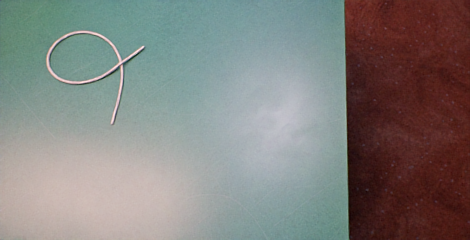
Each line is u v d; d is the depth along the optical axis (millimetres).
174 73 621
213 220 545
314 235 542
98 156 571
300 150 584
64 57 625
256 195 558
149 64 625
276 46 644
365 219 1342
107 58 627
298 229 544
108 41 634
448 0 1672
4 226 533
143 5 664
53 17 650
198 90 612
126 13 657
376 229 1331
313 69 631
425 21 1631
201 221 544
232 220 545
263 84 619
